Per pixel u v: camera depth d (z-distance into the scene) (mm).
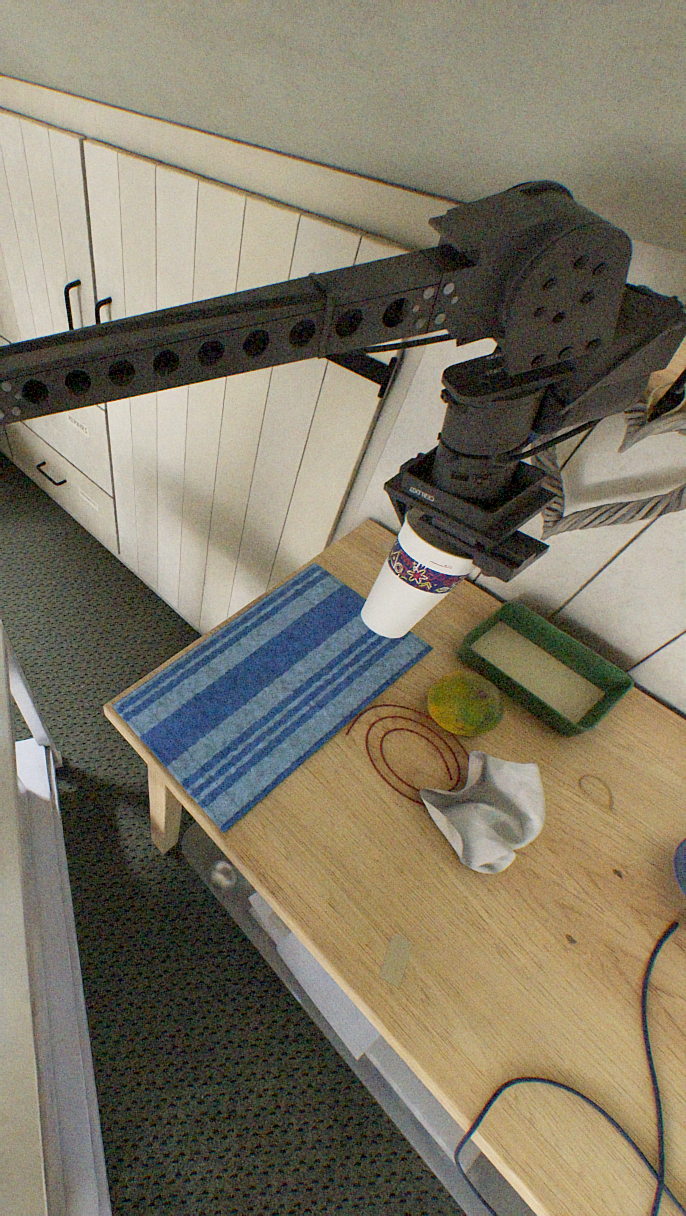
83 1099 863
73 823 1331
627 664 674
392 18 357
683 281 460
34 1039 551
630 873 549
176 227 842
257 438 957
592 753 623
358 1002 500
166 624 1676
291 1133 995
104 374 311
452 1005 490
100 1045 1077
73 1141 835
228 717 658
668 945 512
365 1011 498
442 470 410
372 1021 498
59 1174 793
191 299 900
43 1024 879
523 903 536
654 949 509
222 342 303
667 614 609
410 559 472
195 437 1097
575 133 376
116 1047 1075
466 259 288
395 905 538
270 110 583
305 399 828
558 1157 431
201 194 774
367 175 620
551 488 553
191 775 617
